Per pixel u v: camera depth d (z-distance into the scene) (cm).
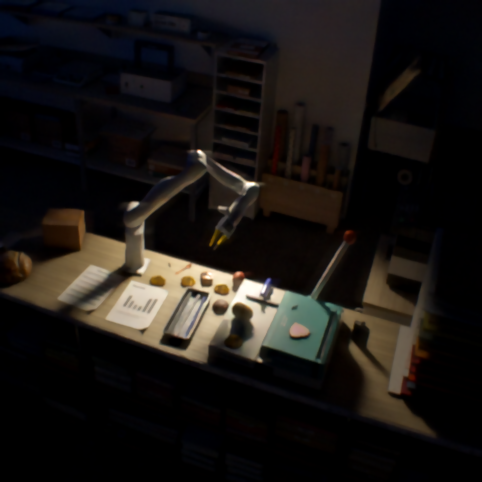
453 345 230.2
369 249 500.9
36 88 500.5
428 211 294.5
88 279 302.8
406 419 244.3
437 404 248.3
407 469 273.3
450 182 302.7
